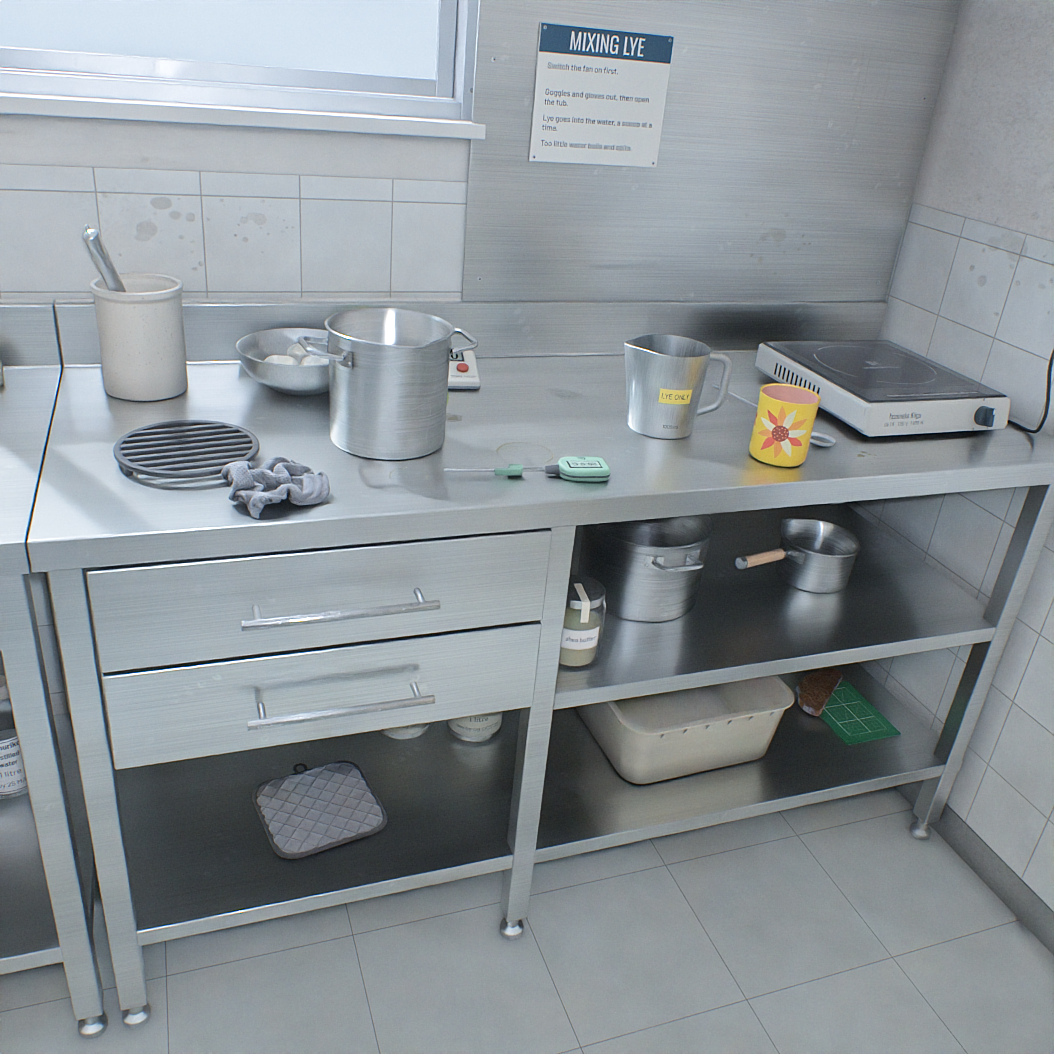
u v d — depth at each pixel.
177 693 1.180
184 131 1.430
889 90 1.782
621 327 1.807
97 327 1.496
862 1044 1.532
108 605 1.096
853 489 1.401
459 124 1.540
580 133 1.619
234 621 1.161
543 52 1.538
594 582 1.490
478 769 1.735
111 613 1.102
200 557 1.104
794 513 2.072
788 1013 1.571
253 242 1.534
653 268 1.787
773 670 1.568
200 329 1.550
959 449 1.537
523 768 1.475
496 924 1.678
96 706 1.175
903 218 1.923
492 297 1.706
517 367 1.707
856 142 1.808
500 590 1.274
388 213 1.584
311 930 1.633
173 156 1.440
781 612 1.698
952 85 1.786
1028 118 1.636
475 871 1.549
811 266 1.901
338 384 1.273
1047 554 1.670
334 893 1.465
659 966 1.631
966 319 1.799
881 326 2.014
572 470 1.283
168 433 1.283
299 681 1.233
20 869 1.447
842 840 1.934
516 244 1.676
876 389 1.575
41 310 1.458
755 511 2.063
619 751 1.727
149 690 1.165
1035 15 1.605
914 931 1.744
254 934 1.615
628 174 1.686
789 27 1.662
